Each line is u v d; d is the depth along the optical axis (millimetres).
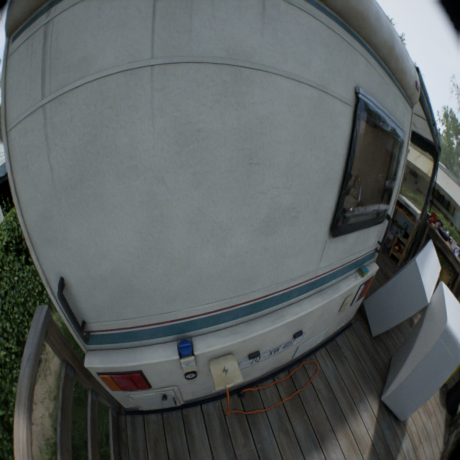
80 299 531
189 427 950
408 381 627
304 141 534
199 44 332
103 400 792
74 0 141
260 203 593
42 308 460
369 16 271
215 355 821
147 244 532
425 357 516
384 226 1044
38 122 249
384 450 540
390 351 1179
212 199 535
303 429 912
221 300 750
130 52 289
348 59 418
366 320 1510
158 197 480
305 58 402
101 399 781
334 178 648
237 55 367
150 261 562
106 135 359
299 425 939
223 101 417
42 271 419
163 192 479
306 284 920
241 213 588
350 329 1467
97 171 387
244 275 724
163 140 417
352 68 437
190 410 1038
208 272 658
